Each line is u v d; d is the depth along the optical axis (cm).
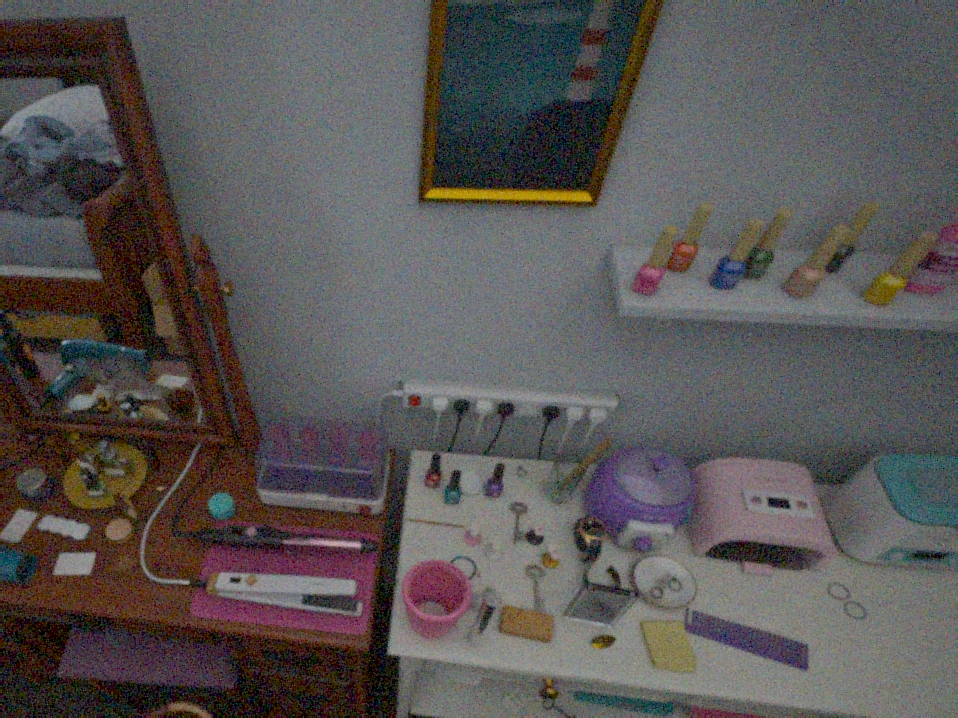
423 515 102.7
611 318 87.8
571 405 100.2
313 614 93.0
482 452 119.1
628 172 70.4
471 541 98.2
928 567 91.3
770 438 103.3
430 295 89.5
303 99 69.3
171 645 124.9
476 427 113.0
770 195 70.0
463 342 96.1
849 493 91.9
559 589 93.0
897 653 84.0
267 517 104.6
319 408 115.6
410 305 91.6
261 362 107.4
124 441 117.4
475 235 80.2
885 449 101.2
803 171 67.3
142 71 69.5
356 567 97.3
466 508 103.0
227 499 104.3
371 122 70.2
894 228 70.9
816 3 55.3
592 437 110.3
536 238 79.2
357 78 66.6
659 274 68.9
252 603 94.7
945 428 95.3
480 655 87.6
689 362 92.3
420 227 80.5
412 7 60.4
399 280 88.1
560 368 97.5
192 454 114.3
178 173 79.4
